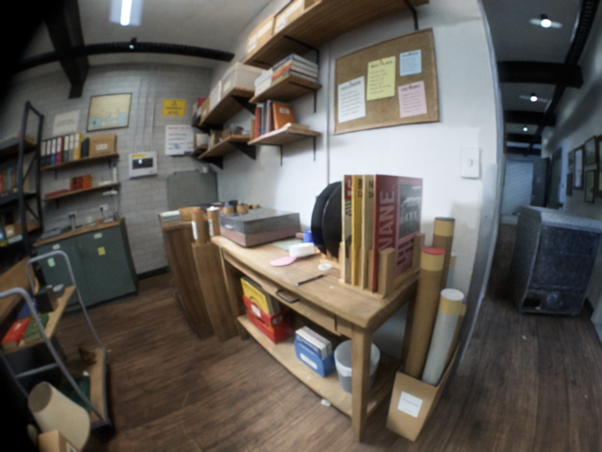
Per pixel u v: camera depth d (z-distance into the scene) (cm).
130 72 130.0
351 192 59.5
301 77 95.2
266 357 125.9
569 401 64.2
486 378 102.7
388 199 56.0
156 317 143.2
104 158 137.8
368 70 87.0
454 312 55.6
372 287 57.3
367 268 59.6
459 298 55.1
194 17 108.8
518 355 114.7
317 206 73.3
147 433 47.5
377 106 89.5
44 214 76.1
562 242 134.8
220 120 192.4
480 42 54.8
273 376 110.8
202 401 81.4
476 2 47.4
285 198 148.2
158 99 179.2
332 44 96.4
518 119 366.4
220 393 90.5
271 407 88.9
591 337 104.7
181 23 108.6
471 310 81.8
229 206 131.7
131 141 167.2
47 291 30.2
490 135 64.9
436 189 83.2
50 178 77.2
